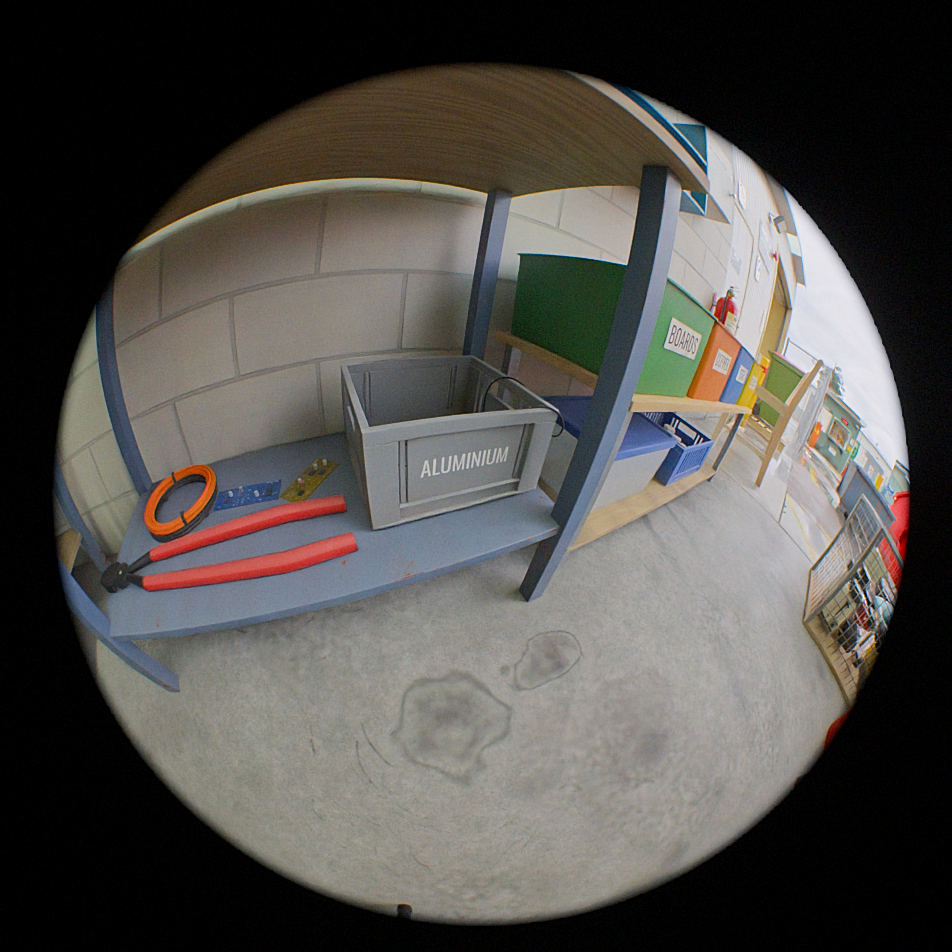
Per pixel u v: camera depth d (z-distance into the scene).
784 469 1.974
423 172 0.308
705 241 0.749
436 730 0.407
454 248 0.531
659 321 0.365
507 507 0.523
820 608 0.500
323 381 0.602
